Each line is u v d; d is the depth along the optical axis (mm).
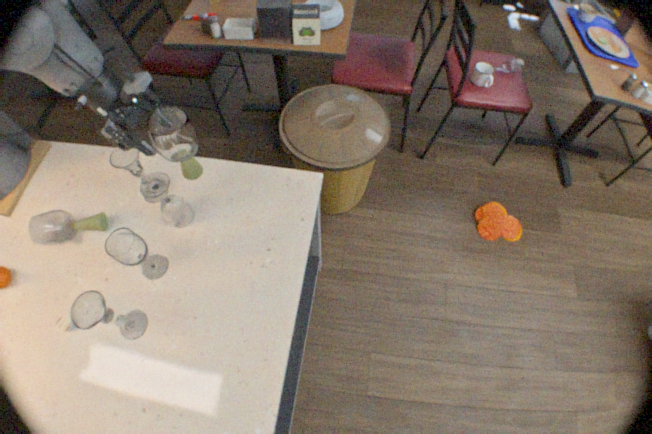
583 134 1999
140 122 1997
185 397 616
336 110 1330
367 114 1308
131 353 652
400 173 1825
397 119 2016
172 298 710
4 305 684
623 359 1346
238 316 694
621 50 1261
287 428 1058
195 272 739
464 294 1508
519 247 1621
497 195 1765
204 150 1890
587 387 1299
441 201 1743
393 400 1299
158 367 641
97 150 905
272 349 664
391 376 1343
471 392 1309
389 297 1500
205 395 620
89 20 2617
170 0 2708
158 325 681
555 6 1425
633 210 1732
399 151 1893
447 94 2130
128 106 555
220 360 652
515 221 1645
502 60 1582
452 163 1862
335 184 1389
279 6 1073
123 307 697
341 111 1288
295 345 1187
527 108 1445
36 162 868
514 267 1571
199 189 843
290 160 1861
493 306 1481
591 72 1183
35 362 629
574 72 2305
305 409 1282
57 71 431
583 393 1288
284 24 1133
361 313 1466
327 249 1608
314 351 1388
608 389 1287
